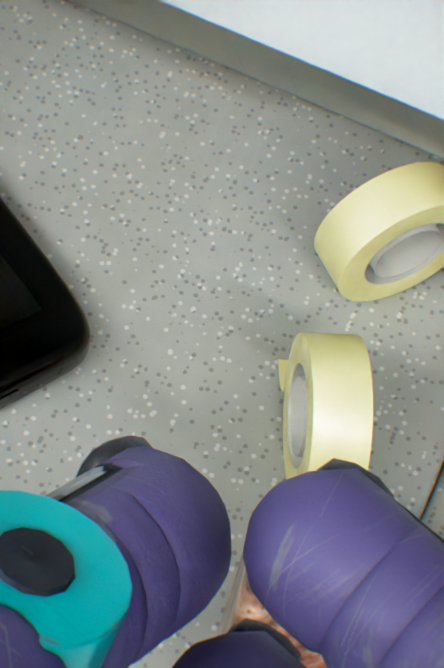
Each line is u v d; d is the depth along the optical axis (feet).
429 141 2.087
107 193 1.998
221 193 2.019
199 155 2.045
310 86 2.099
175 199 2.006
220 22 0.859
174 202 2.003
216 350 1.902
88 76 2.088
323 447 1.683
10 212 1.905
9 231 1.888
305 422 1.723
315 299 1.955
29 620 0.373
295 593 0.402
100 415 1.840
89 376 1.864
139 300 1.925
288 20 0.836
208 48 2.123
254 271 1.966
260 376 1.891
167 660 1.702
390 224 1.815
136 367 1.877
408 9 0.796
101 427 1.832
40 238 1.952
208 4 0.852
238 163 2.046
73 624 0.377
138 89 2.088
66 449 1.813
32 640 0.368
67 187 1.995
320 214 2.021
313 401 1.679
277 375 1.895
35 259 1.873
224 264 1.965
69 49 2.108
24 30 2.115
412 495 1.836
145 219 1.985
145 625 0.409
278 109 2.099
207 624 1.728
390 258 1.941
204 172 2.033
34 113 2.048
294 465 1.777
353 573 0.396
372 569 0.397
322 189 2.041
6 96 2.056
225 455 1.833
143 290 1.932
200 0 0.852
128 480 0.429
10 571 0.381
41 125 2.039
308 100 2.121
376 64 0.835
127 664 0.412
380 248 1.849
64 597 0.383
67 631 0.375
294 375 1.803
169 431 1.840
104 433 1.829
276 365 1.902
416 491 1.839
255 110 2.093
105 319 1.905
